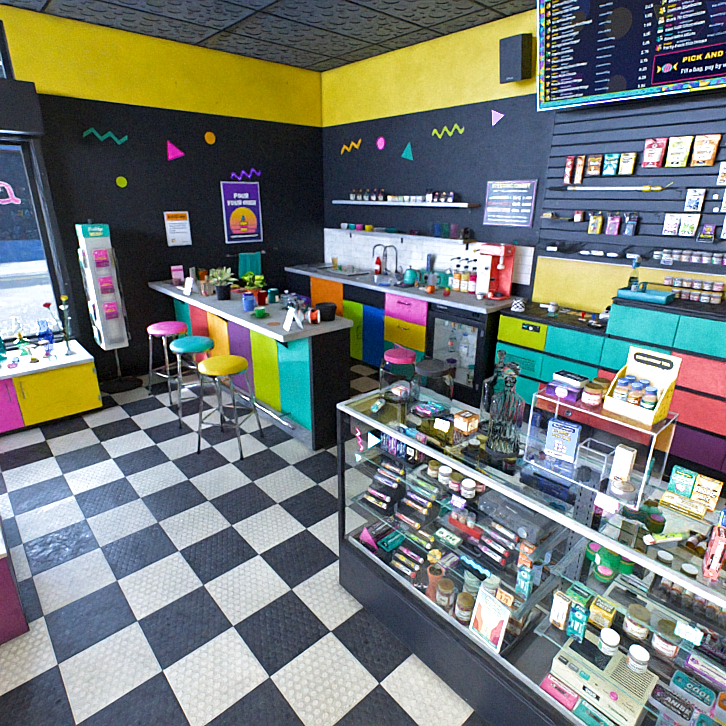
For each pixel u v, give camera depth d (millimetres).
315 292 5305
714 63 2515
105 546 2450
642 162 3144
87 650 1893
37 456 3281
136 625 2004
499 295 3990
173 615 2052
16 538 2503
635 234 3251
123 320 4268
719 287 2913
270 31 3979
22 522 2624
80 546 2449
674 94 2934
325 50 4496
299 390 3341
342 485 2016
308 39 4192
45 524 2610
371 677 1794
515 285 4075
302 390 3310
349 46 4371
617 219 3296
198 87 4469
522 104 3677
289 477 3056
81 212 4099
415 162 4583
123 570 2295
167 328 3997
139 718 1649
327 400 3319
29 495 2859
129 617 2041
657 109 3017
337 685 1764
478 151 4051
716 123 2815
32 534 2533
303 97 5221
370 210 5195
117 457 3275
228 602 2119
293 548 2445
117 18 3701
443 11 3522
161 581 2232
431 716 1661
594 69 2929
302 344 3173
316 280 5238
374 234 4932
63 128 3862
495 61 3761
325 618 2042
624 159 3172
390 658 1868
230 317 3406
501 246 3765
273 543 2479
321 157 5576
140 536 2523
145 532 2553
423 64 4266
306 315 3161
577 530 1205
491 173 4006
